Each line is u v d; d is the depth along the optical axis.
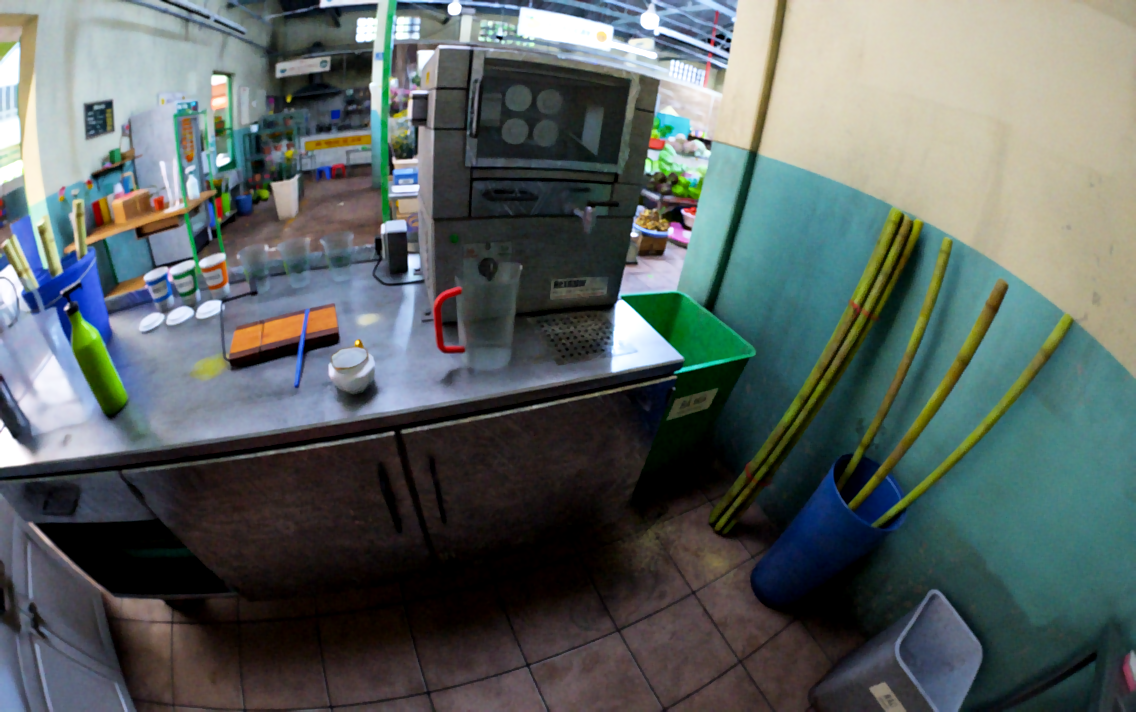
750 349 1.281
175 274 0.684
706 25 7.591
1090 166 0.233
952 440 0.724
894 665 0.527
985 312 0.421
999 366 0.586
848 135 0.873
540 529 0.996
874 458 0.973
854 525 0.766
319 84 6.665
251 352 0.614
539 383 0.704
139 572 0.584
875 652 0.640
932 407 0.553
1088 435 0.329
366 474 0.633
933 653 0.595
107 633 0.434
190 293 0.742
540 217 0.775
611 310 0.971
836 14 0.726
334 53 5.547
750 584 1.162
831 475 0.874
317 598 0.923
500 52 0.536
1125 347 0.227
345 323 0.783
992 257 0.567
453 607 1.015
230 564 0.607
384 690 0.751
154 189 2.185
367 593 0.987
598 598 1.105
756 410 1.443
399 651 0.861
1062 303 0.396
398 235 0.956
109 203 1.483
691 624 1.040
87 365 0.347
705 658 0.939
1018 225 0.477
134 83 1.517
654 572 1.197
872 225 0.888
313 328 0.708
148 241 2.415
